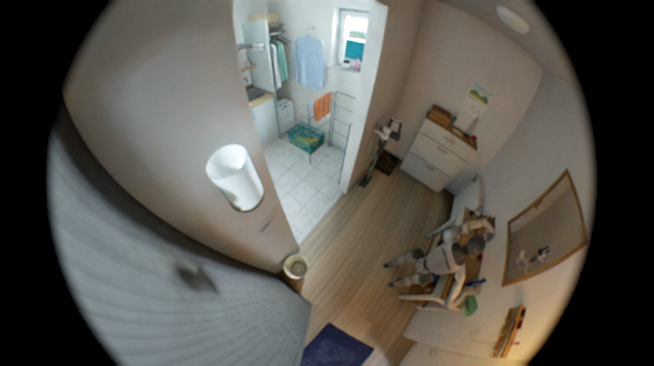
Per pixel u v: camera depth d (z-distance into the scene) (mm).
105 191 115
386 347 1090
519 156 863
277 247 1191
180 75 213
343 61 1655
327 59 1787
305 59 1847
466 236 1056
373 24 719
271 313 460
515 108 887
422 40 1265
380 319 1311
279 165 2524
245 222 687
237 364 122
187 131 297
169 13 103
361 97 1177
